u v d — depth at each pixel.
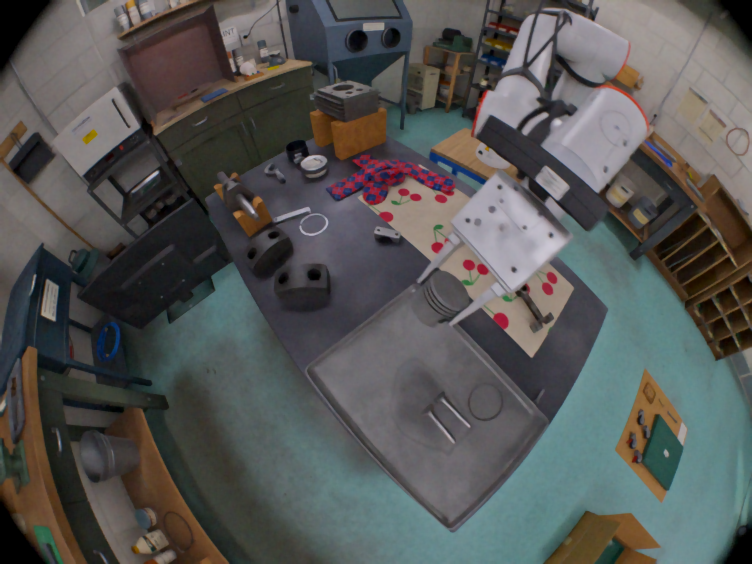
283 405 1.080
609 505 0.721
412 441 0.328
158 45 0.643
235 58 1.080
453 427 0.338
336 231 0.511
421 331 0.412
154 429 0.914
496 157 0.758
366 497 0.885
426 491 0.289
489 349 0.400
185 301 1.296
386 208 0.543
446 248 0.282
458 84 2.468
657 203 1.438
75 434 0.459
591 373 1.147
